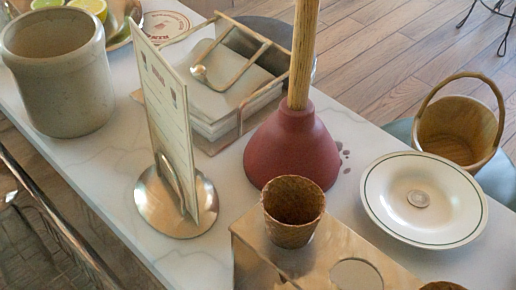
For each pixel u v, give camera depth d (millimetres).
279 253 388
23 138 766
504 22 2857
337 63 2542
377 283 491
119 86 679
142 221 531
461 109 1034
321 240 397
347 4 2930
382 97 2371
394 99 2364
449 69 2535
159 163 547
